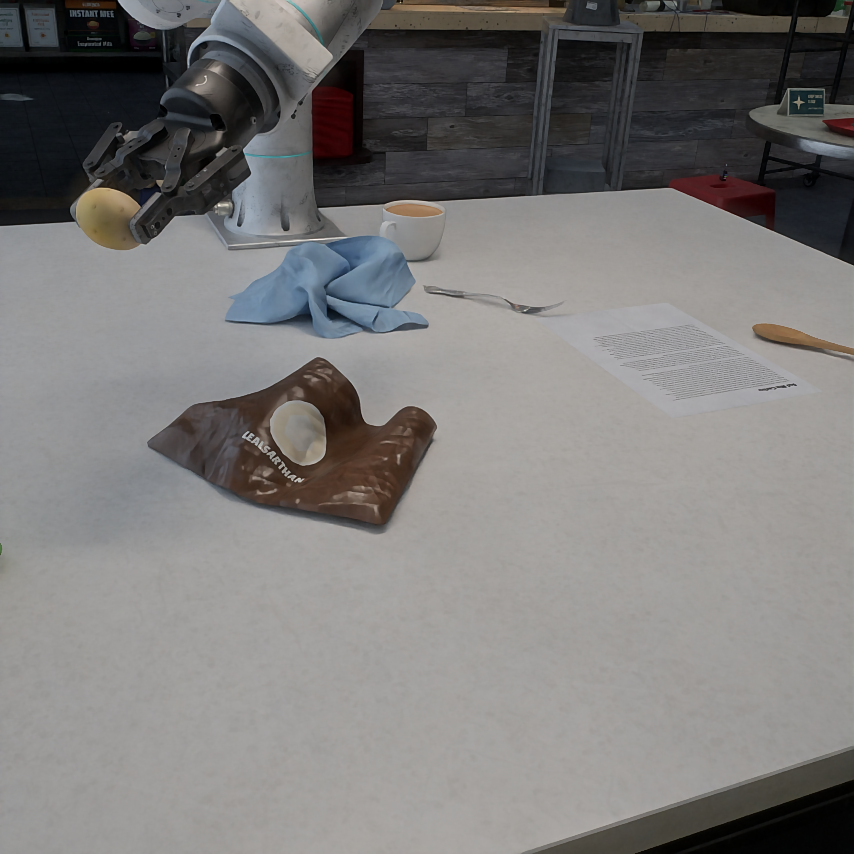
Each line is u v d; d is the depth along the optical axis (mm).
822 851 1141
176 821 539
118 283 1297
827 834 1163
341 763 581
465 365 1111
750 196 3132
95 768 569
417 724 613
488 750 596
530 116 4623
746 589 755
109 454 894
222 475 848
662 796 571
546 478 893
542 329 1221
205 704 619
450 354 1137
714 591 751
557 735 610
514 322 1238
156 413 970
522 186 4779
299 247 1252
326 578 743
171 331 1159
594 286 1377
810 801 654
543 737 608
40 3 7214
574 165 4292
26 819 536
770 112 2780
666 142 4984
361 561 764
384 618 704
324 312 1193
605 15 3890
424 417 933
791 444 975
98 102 6459
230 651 665
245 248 1451
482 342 1174
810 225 4534
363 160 4213
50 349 1096
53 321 1169
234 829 536
